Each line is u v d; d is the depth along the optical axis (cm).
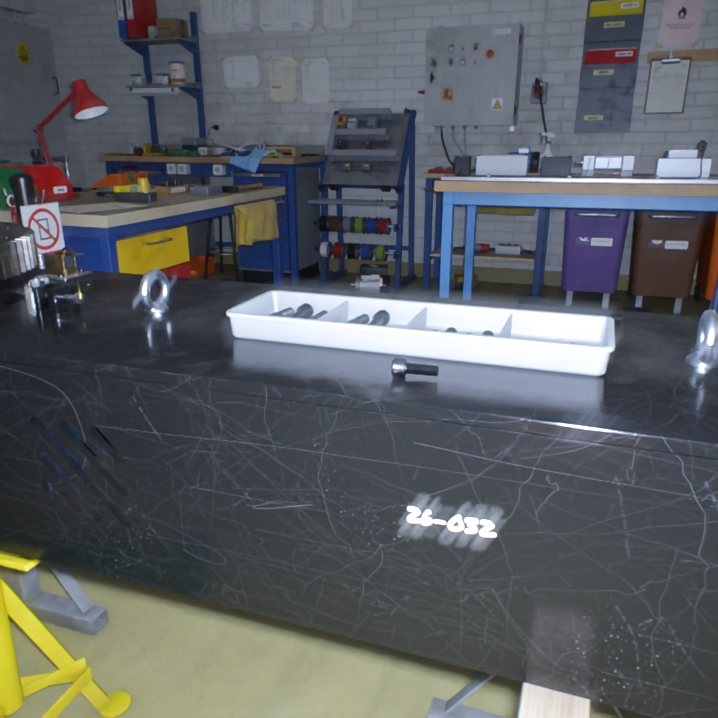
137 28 495.7
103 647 145.0
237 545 66.0
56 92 525.5
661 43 417.9
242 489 63.6
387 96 483.1
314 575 63.8
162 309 82.8
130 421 65.7
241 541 65.7
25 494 74.2
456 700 121.5
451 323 74.6
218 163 471.5
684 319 79.3
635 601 53.4
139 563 71.5
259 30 499.8
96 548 73.0
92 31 546.4
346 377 60.8
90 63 555.9
